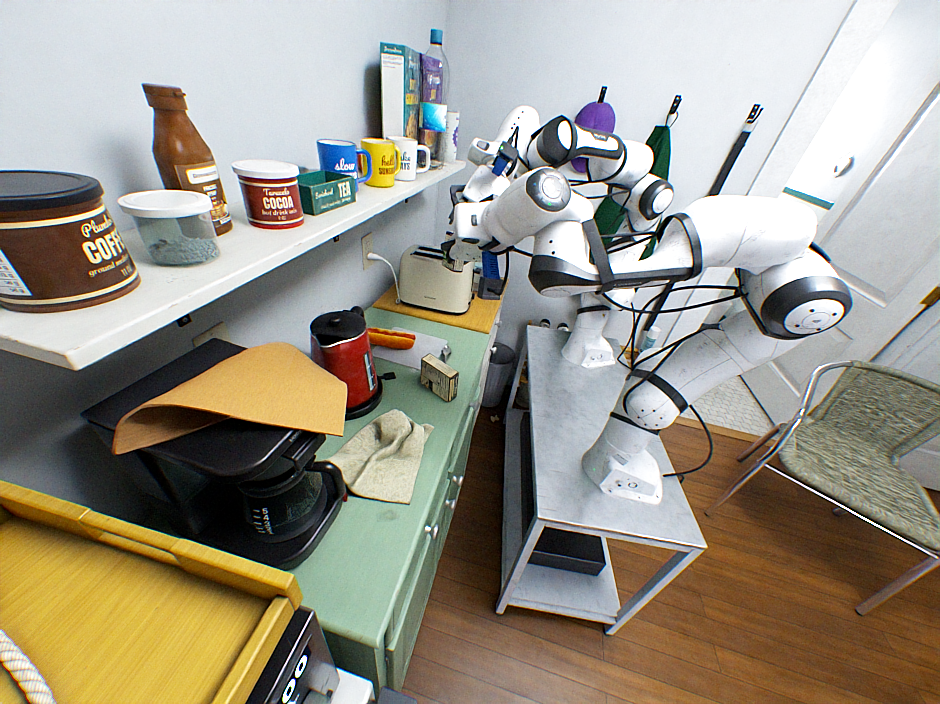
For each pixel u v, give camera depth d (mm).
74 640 275
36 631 278
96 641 276
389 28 1018
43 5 378
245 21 595
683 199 1538
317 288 968
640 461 932
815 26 1185
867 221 1988
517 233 580
